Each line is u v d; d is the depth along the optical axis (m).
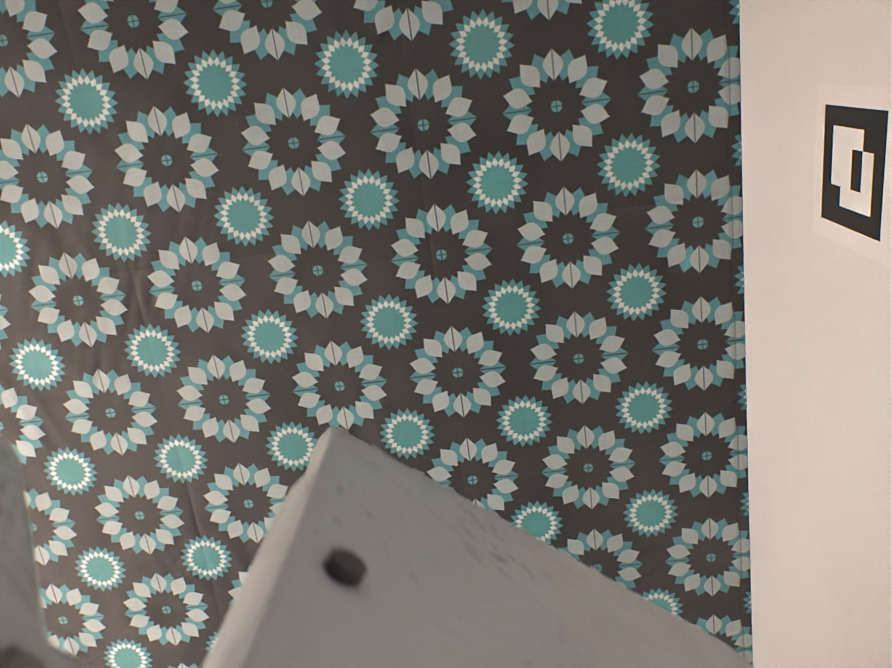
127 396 0.648
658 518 0.666
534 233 0.595
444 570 0.086
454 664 0.069
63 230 0.607
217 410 0.649
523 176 0.582
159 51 0.564
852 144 0.402
